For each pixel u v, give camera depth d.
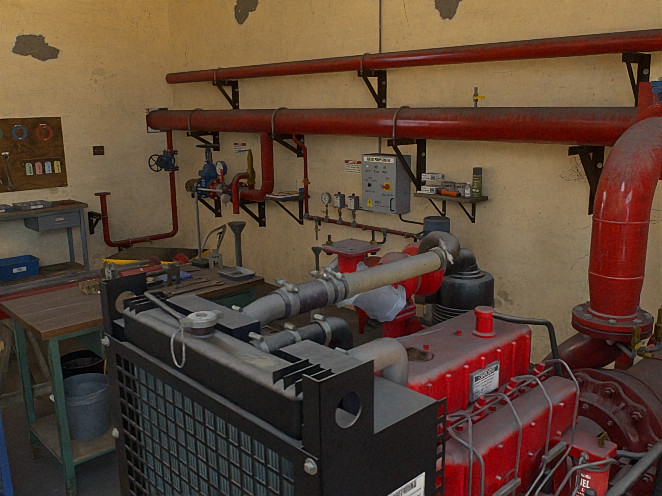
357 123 4.704
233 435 0.916
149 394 1.109
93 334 2.956
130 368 1.088
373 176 4.881
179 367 0.970
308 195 5.724
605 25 3.584
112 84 6.728
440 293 1.857
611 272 1.939
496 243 4.366
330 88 5.322
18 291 3.543
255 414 0.842
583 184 3.838
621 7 3.503
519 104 4.065
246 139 6.322
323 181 5.577
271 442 0.795
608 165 1.955
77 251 6.740
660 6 3.354
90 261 6.857
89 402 2.983
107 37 6.612
